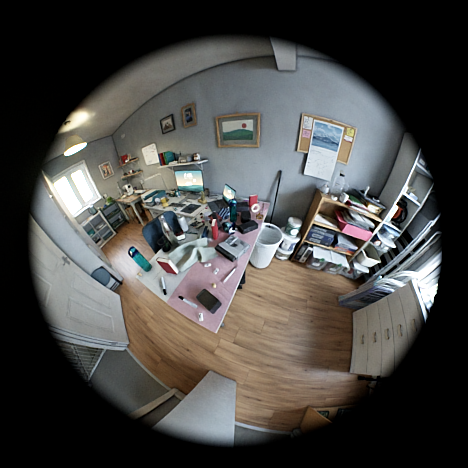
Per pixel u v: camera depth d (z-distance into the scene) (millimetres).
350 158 704
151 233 911
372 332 522
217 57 328
